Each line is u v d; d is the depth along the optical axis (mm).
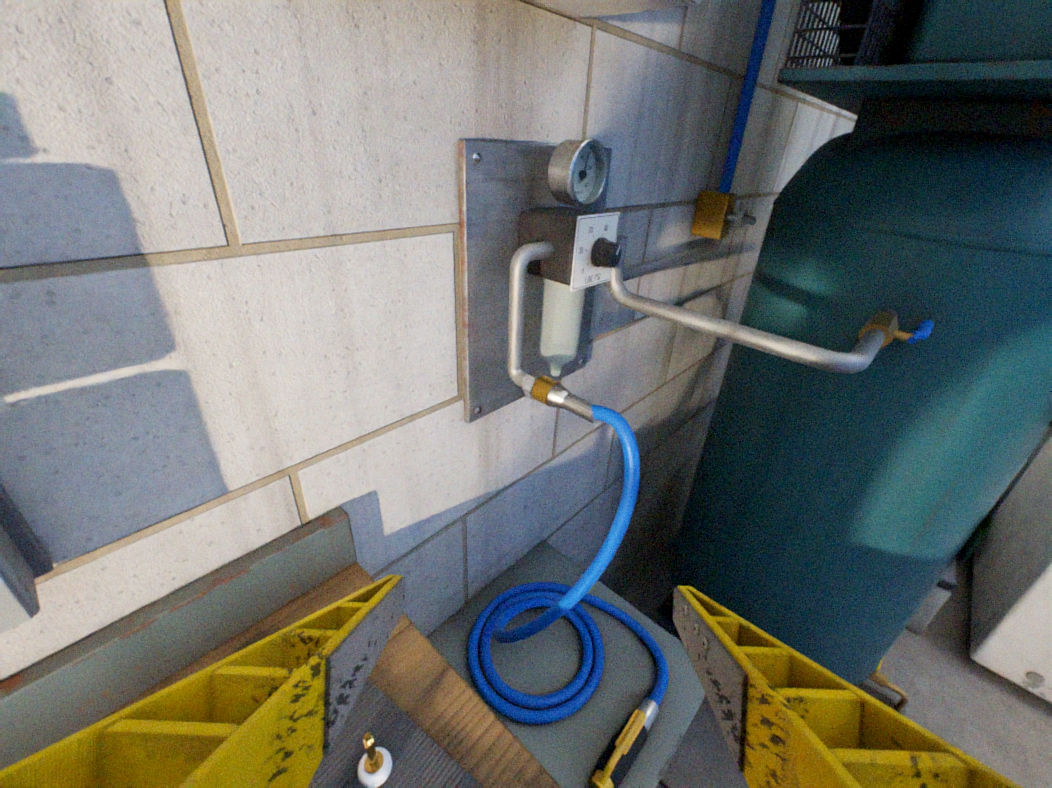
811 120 1181
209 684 81
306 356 401
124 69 259
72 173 259
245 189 323
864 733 80
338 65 338
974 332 594
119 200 277
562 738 596
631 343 871
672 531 1700
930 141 596
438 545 646
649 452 1179
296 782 79
